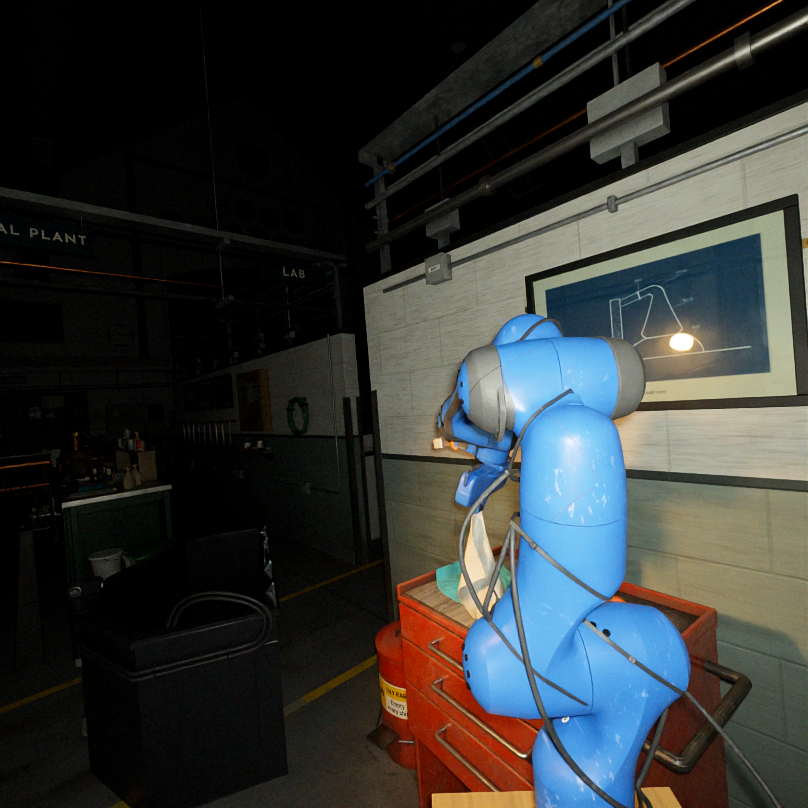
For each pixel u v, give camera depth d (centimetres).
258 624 166.3
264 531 274.5
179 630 156.2
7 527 639.4
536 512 44.2
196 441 719.2
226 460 617.2
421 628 118.9
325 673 230.6
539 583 45.1
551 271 151.4
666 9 123.7
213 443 655.1
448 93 186.5
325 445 411.5
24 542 547.7
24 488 849.3
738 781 121.4
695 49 128.4
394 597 233.2
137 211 1190.9
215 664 160.7
